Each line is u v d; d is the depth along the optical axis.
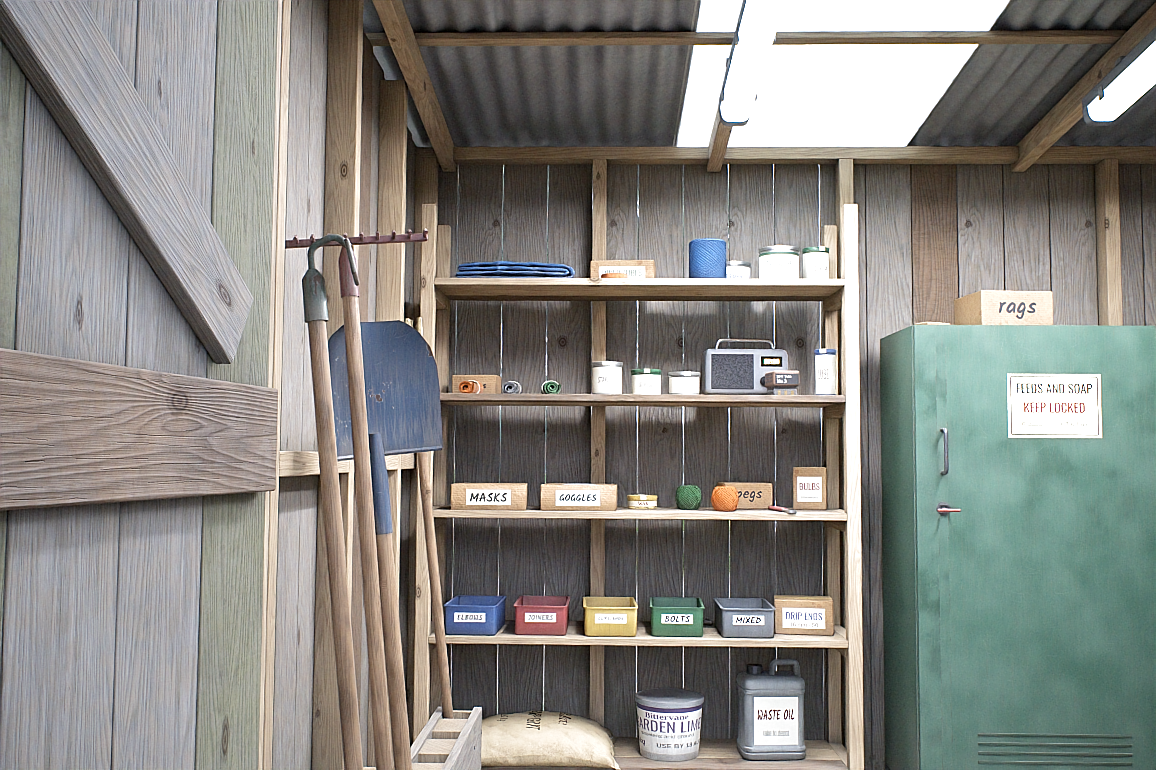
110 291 0.903
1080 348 3.100
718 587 3.548
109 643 0.900
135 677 0.939
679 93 3.263
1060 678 3.039
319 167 2.403
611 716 3.528
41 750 0.812
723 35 2.873
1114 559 3.058
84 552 0.866
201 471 1.013
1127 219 3.596
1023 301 3.265
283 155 1.899
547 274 3.255
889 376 3.381
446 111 3.436
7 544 0.778
